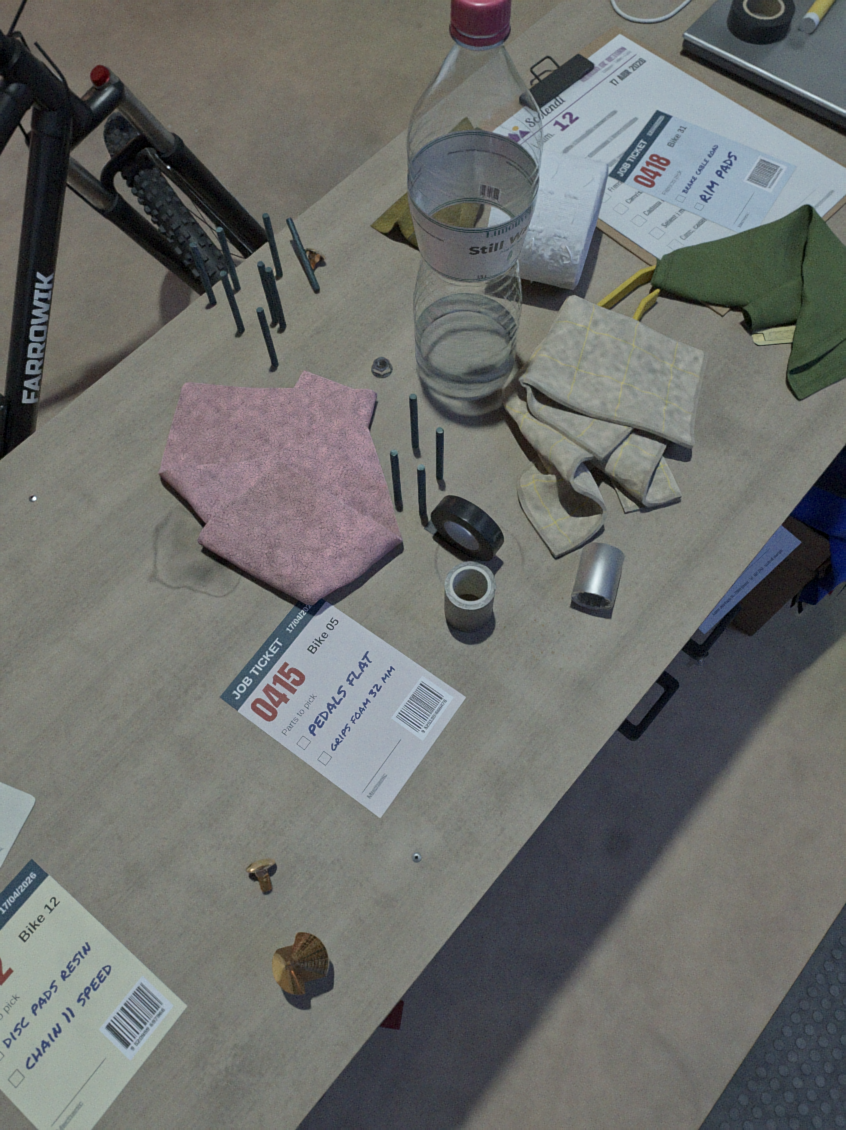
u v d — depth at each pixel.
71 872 0.586
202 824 0.597
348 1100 1.394
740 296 0.752
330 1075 0.535
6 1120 0.529
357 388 0.738
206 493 0.674
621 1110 1.381
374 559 0.653
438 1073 1.406
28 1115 0.529
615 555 0.639
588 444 0.671
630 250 0.790
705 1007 1.437
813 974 1.451
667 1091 1.390
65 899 0.579
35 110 1.104
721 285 0.756
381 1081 1.403
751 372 0.737
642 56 0.888
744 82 0.878
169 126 2.283
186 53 2.395
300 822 0.596
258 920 0.572
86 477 0.708
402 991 0.553
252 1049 0.542
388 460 0.709
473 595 0.661
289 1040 0.543
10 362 1.271
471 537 0.665
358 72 2.352
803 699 1.640
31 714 0.630
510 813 0.596
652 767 1.595
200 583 0.669
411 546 0.678
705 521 0.682
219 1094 0.533
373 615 0.656
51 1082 0.536
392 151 0.848
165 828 0.596
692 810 1.563
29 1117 0.529
